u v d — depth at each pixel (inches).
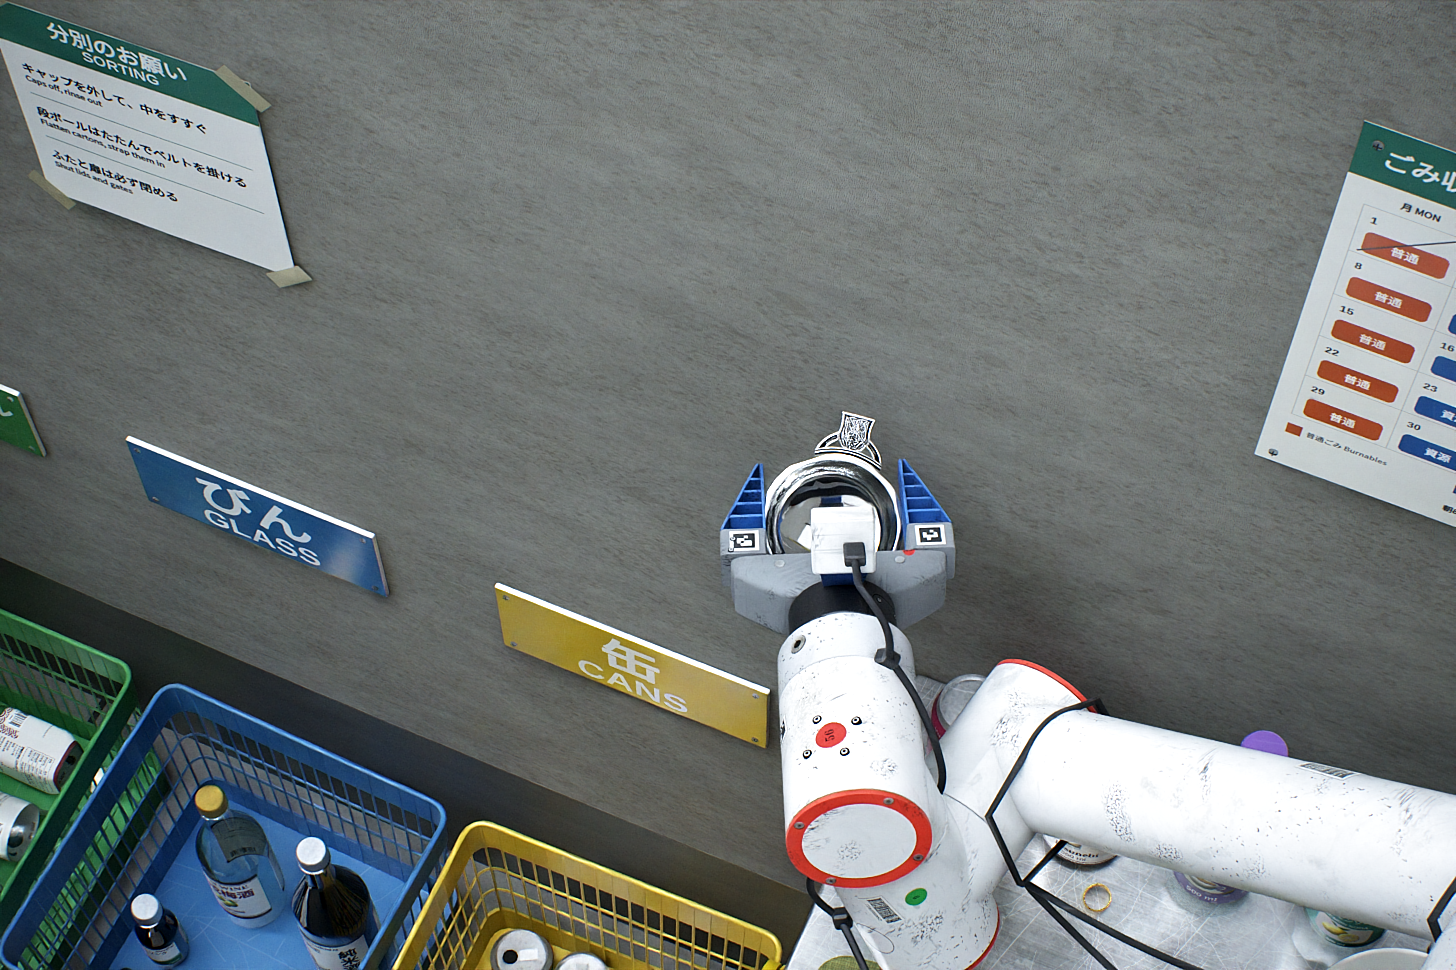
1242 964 65.86
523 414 68.26
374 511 77.49
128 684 94.28
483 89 56.38
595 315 62.45
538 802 92.44
